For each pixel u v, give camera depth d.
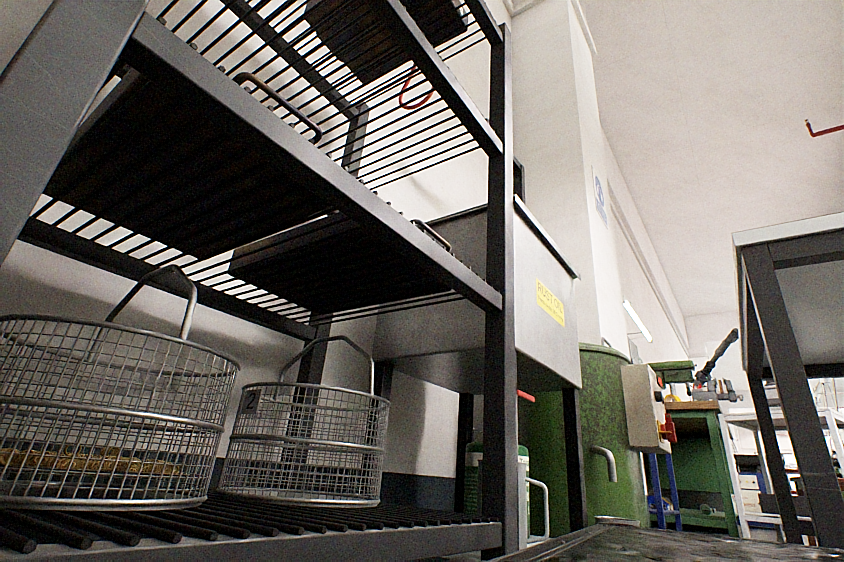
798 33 4.315
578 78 2.761
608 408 1.400
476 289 0.677
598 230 2.364
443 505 1.442
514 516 0.629
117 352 0.755
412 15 1.032
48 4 0.767
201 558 0.281
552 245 1.195
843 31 4.265
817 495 0.745
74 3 0.275
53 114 0.255
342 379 1.176
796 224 0.912
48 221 0.709
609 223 2.695
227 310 0.846
